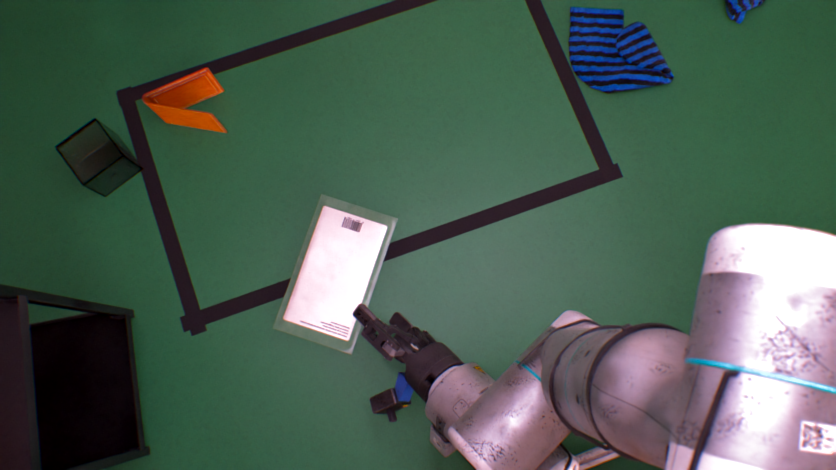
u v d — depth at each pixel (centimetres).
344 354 109.3
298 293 110.4
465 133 116.0
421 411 107.6
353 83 117.9
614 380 53.2
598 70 116.9
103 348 107.6
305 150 115.7
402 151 115.5
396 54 118.8
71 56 119.3
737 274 43.5
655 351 53.1
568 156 115.1
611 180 114.3
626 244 112.2
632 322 109.9
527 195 113.9
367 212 112.9
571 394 61.6
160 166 115.4
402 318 107.8
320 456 106.4
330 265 111.0
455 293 111.0
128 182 114.9
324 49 119.1
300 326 109.4
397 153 115.5
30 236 113.3
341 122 116.6
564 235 112.6
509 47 118.9
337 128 116.4
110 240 113.1
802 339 40.7
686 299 110.5
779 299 41.5
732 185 113.9
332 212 112.5
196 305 110.9
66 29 120.2
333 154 115.5
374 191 114.3
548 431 77.1
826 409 40.2
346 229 111.9
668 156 115.0
